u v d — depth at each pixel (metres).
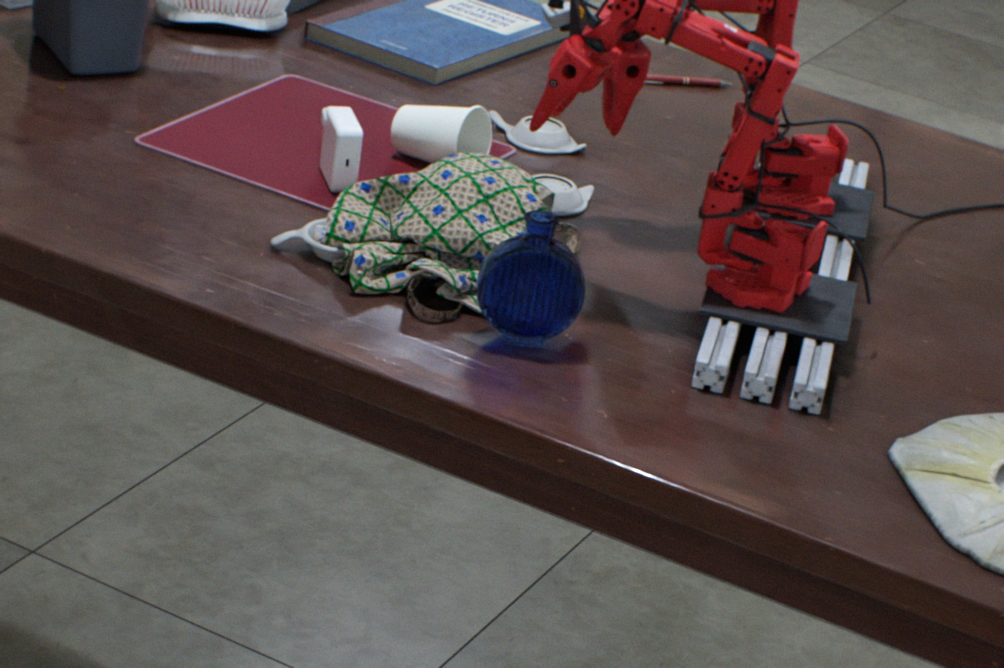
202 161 2.456
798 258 2.212
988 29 6.042
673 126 2.745
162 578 3.195
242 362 2.262
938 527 1.958
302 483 3.473
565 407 2.072
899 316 2.346
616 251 2.393
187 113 2.580
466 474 2.181
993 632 1.872
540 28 2.930
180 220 2.320
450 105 2.708
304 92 2.677
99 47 2.628
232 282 2.209
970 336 2.327
